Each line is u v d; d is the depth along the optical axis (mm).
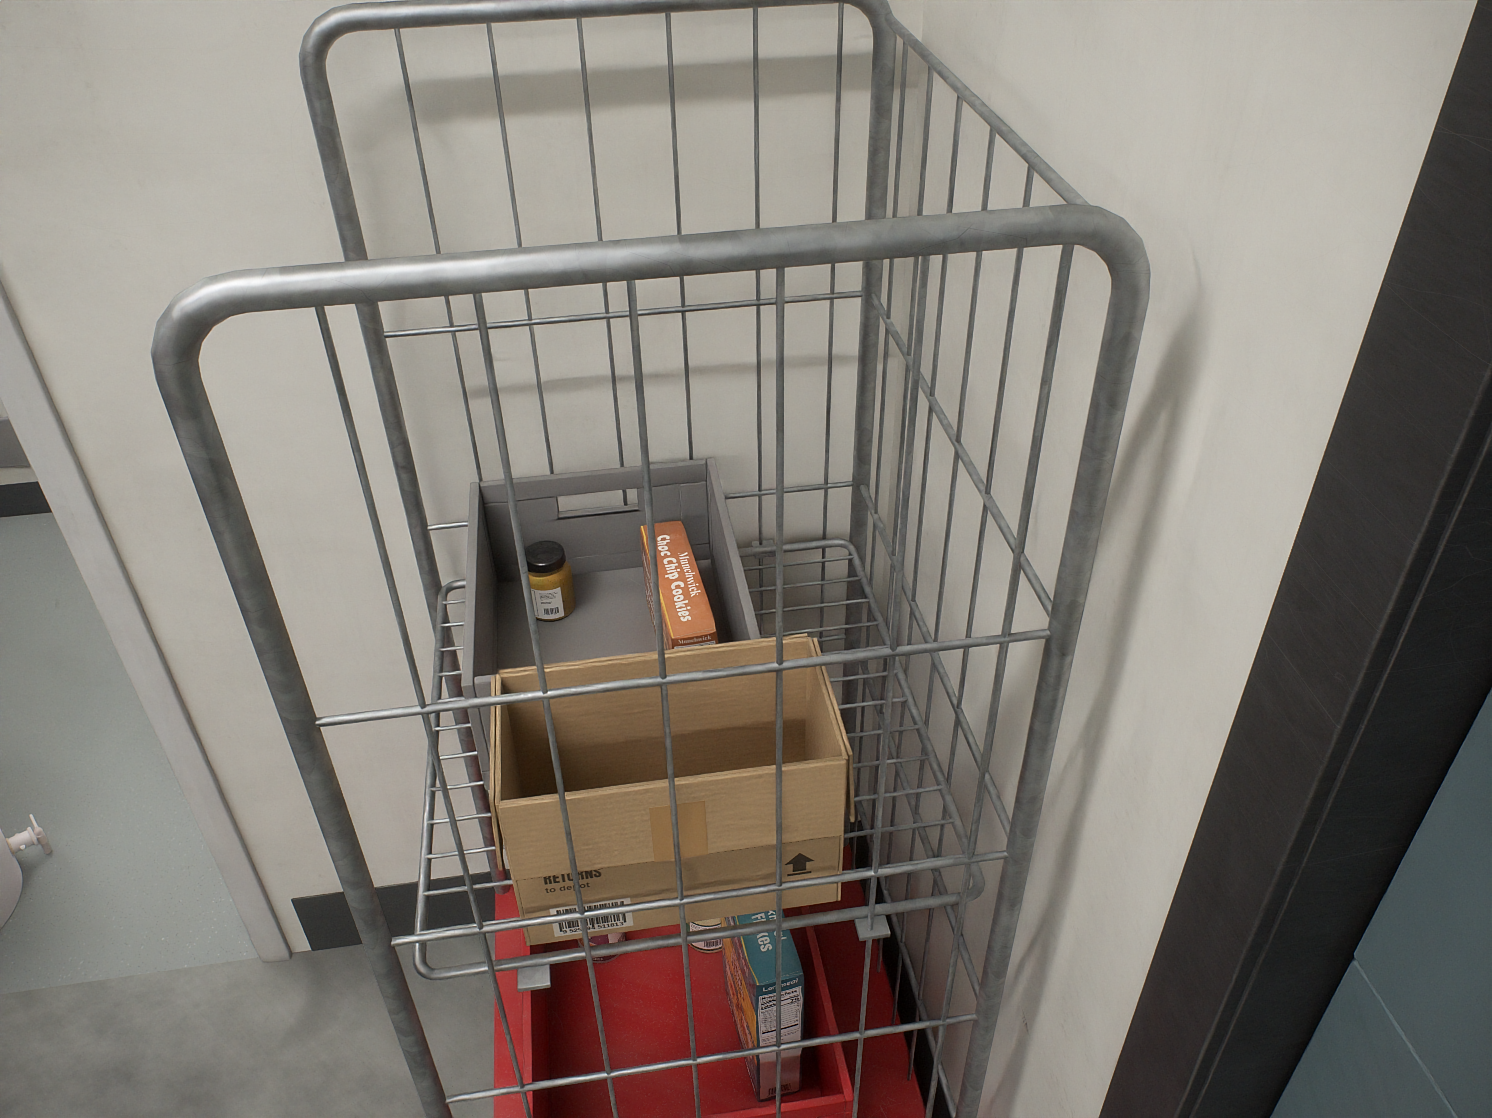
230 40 1197
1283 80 664
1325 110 631
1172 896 919
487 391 1482
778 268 693
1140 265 719
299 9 1189
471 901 1001
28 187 1252
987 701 1331
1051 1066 1251
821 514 1682
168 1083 1906
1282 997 822
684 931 1074
